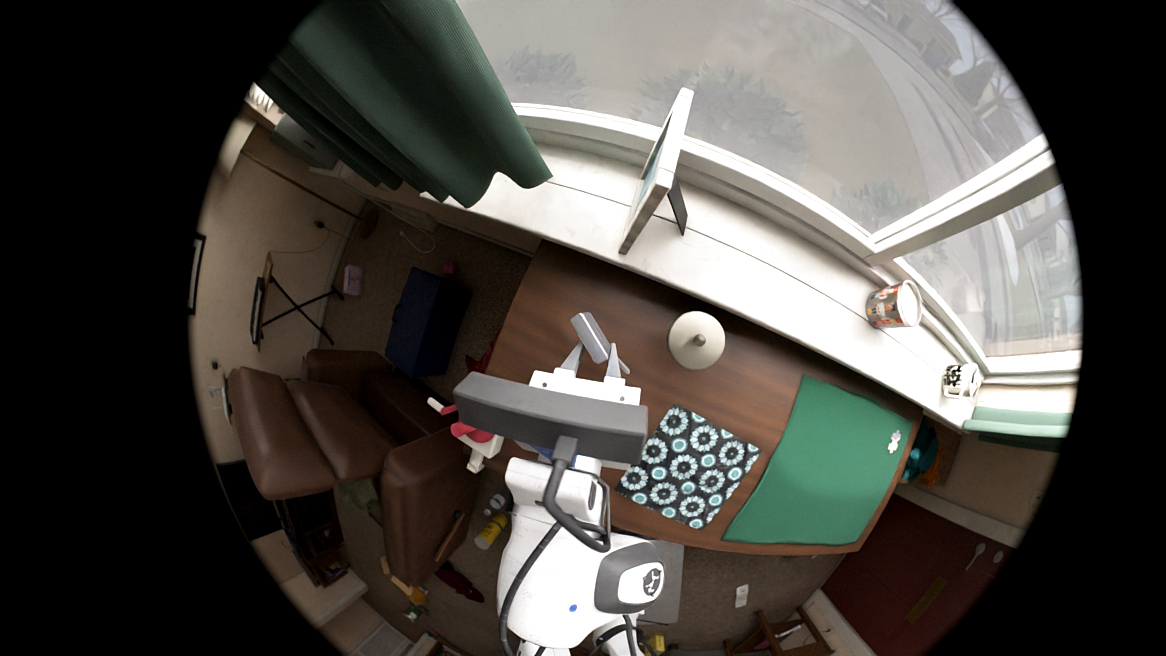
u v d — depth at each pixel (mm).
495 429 140
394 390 878
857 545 382
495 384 148
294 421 261
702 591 941
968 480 382
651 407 445
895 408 432
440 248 1180
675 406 444
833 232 342
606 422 136
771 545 400
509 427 138
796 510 410
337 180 900
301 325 913
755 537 403
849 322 378
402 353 864
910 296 298
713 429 438
